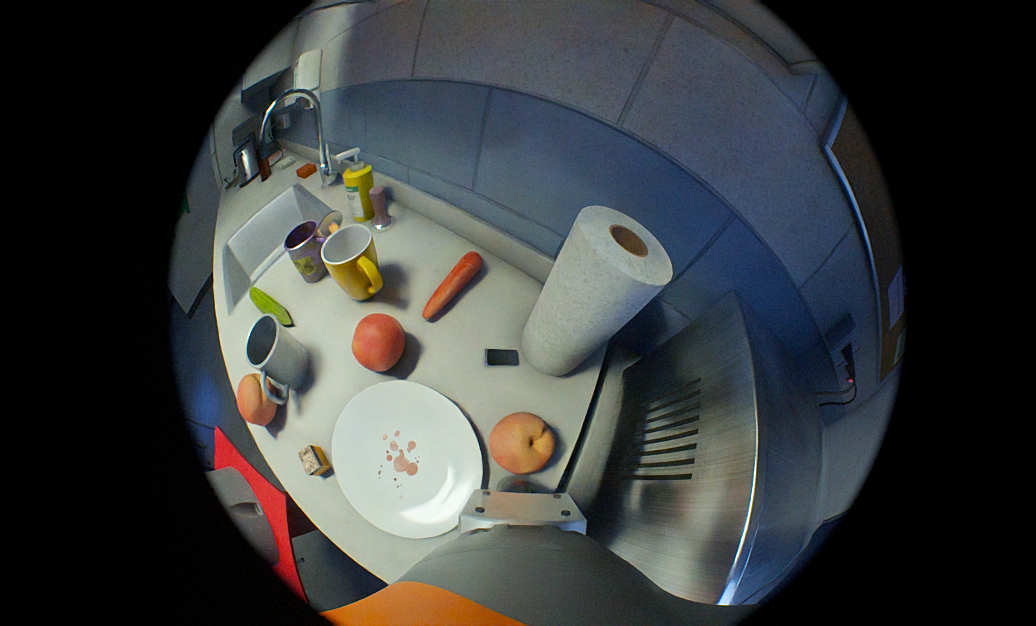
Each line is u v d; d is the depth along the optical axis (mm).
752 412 118
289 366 168
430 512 176
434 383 284
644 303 196
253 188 319
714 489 106
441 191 417
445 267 403
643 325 431
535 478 248
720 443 133
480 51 190
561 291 222
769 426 107
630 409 321
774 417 115
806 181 112
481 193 384
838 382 181
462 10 128
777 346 193
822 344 200
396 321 262
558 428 298
